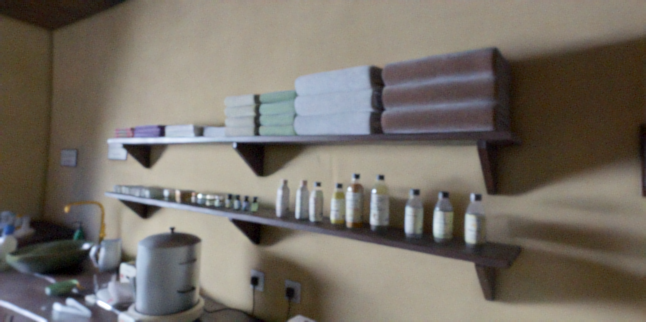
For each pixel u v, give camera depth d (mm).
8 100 3101
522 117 1064
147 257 1484
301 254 1527
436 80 999
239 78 1816
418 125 1000
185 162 2054
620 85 945
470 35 1163
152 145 2269
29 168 3189
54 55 3289
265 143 1527
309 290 1493
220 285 1823
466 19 1173
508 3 1102
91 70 2853
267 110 1397
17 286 2024
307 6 1573
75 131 2978
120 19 2605
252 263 1697
